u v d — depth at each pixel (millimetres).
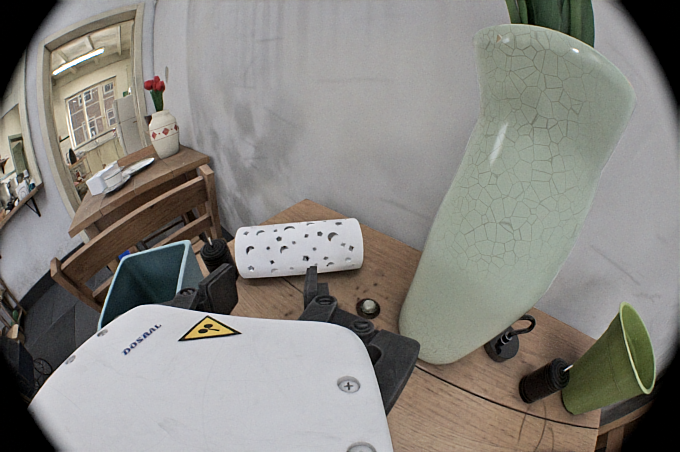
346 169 334
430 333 129
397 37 177
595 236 117
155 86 499
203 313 61
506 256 73
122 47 1444
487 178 76
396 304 214
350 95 261
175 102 789
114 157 2470
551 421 63
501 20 93
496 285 79
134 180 503
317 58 255
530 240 63
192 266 145
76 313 541
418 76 194
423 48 169
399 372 56
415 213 293
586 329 139
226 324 56
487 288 83
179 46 516
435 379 143
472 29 121
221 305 107
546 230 57
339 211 392
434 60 171
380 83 227
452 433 97
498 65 50
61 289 584
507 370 134
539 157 51
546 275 64
